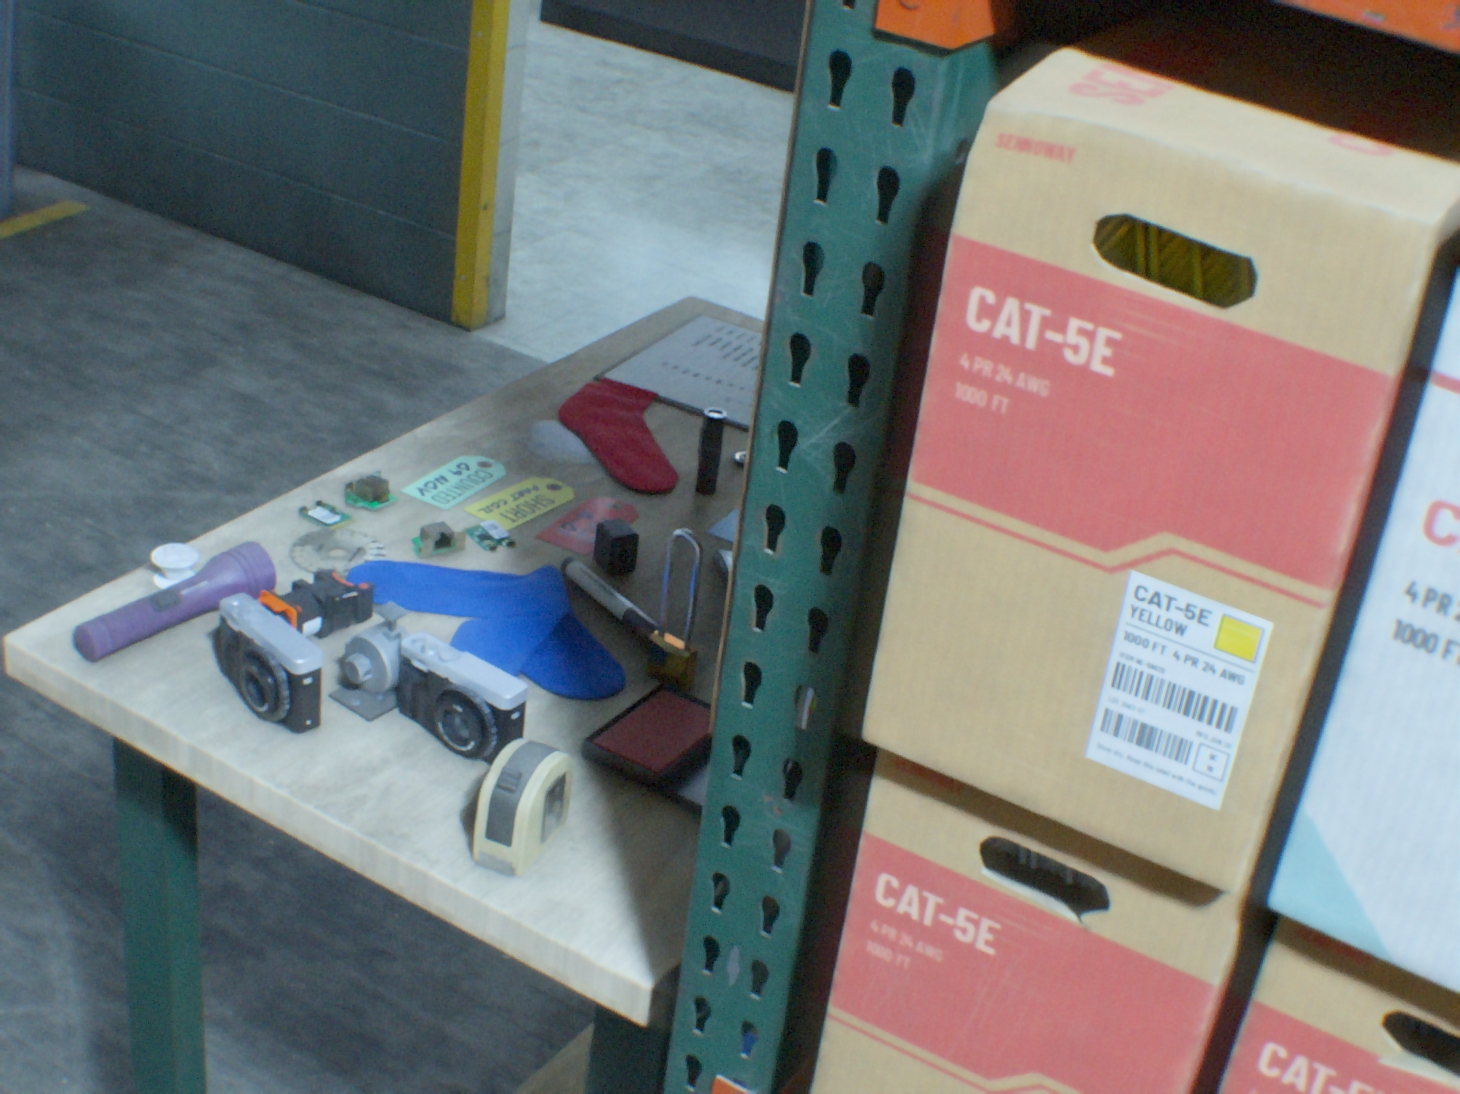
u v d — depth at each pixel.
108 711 1.611
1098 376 0.923
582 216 5.061
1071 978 1.086
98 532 3.527
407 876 1.479
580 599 1.805
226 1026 2.531
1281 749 0.946
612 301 4.621
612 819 1.539
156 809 1.766
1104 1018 1.084
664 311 2.370
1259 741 0.949
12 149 4.670
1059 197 0.900
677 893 1.472
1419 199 0.840
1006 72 1.236
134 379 4.048
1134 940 1.055
